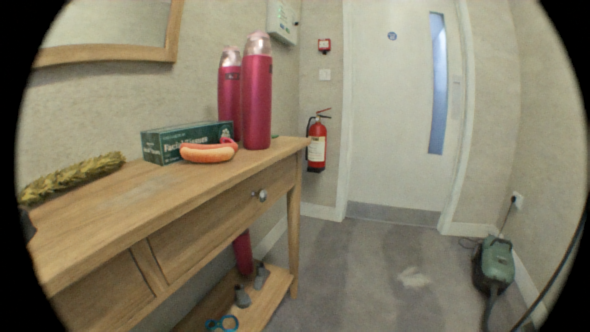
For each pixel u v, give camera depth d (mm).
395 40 1179
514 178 946
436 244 1226
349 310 799
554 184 474
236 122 583
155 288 191
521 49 657
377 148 1455
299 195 720
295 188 689
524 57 652
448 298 741
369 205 1591
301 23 1306
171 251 227
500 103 926
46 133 155
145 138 365
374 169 1504
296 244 763
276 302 665
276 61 1082
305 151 1475
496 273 611
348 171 1552
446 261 1031
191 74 560
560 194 406
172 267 226
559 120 414
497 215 1110
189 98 577
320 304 847
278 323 728
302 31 1324
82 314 71
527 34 514
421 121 1282
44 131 148
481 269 711
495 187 1084
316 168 1427
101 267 120
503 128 961
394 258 1151
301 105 1495
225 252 846
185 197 230
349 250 1268
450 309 666
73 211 140
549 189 520
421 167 1365
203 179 293
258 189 453
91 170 233
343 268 1103
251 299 668
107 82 295
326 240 1384
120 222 152
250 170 368
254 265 867
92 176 238
